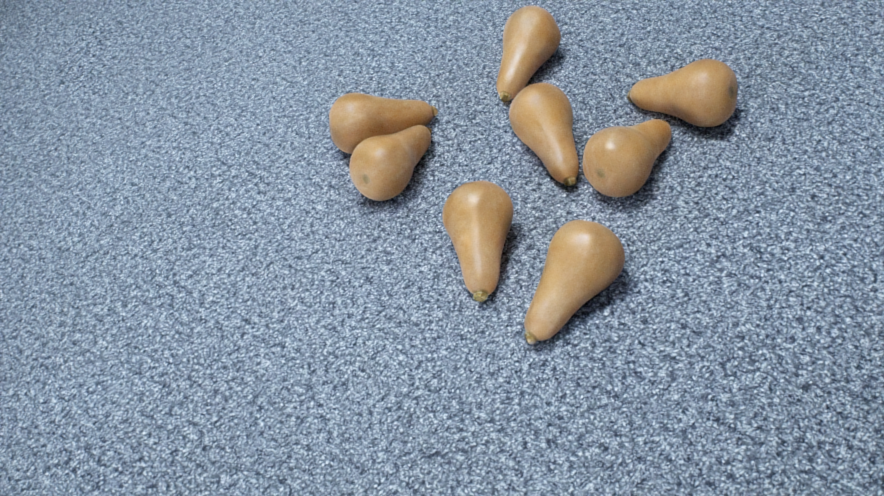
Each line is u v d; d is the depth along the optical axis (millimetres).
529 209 1001
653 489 749
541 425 813
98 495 865
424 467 810
